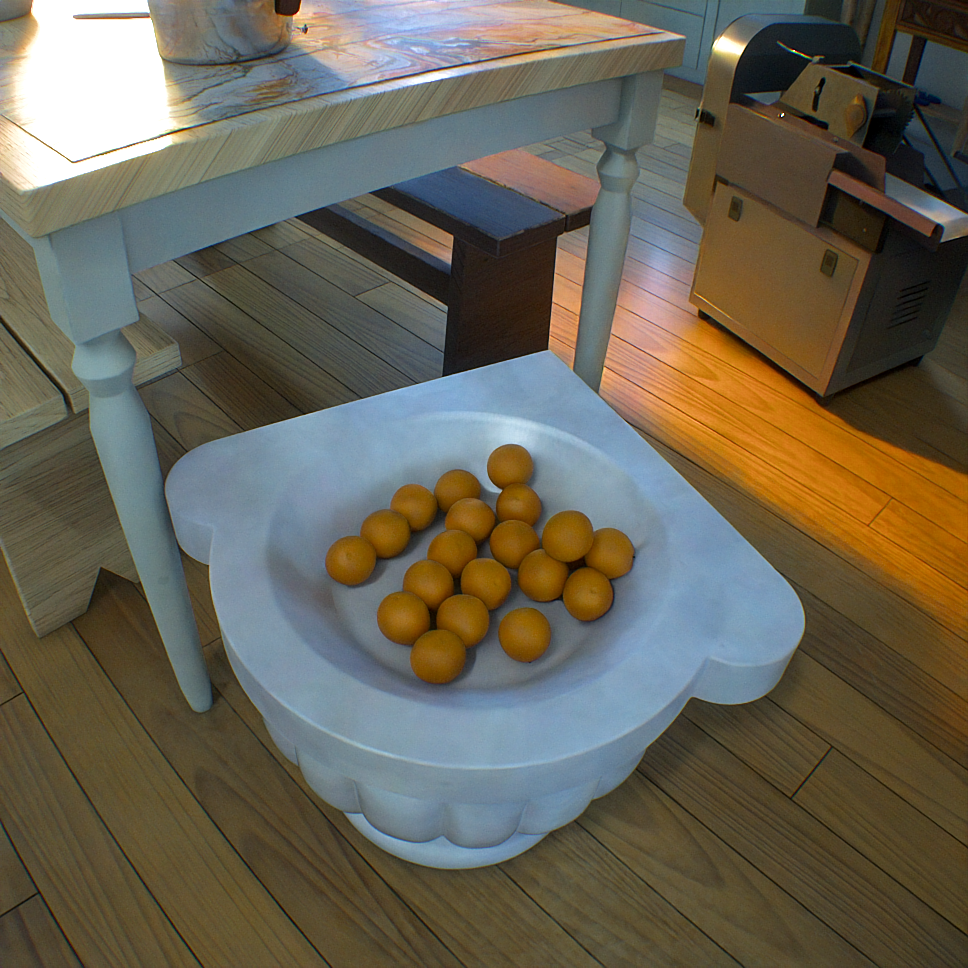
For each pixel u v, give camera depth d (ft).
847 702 3.793
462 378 3.343
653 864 3.206
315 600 2.652
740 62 5.088
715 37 10.997
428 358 5.822
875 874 3.133
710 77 5.310
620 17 11.957
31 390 2.984
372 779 2.225
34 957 2.789
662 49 3.264
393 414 3.157
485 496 3.149
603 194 3.824
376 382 5.594
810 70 4.709
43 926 2.886
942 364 6.105
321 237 7.191
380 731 2.162
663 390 5.640
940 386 5.866
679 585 2.567
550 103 3.189
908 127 10.681
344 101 2.401
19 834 3.166
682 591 2.549
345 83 2.525
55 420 3.005
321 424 3.101
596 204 3.881
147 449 2.685
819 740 3.638
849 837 3.267
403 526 2.833
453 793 2.187
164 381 5.552
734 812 3.377
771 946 2.928
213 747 3.554
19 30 3.387
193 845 3.205
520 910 3.062
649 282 6.778
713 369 5.860
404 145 2.817
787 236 5.245
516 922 3.025
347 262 6.848
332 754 2.226
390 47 2.900
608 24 3.393
